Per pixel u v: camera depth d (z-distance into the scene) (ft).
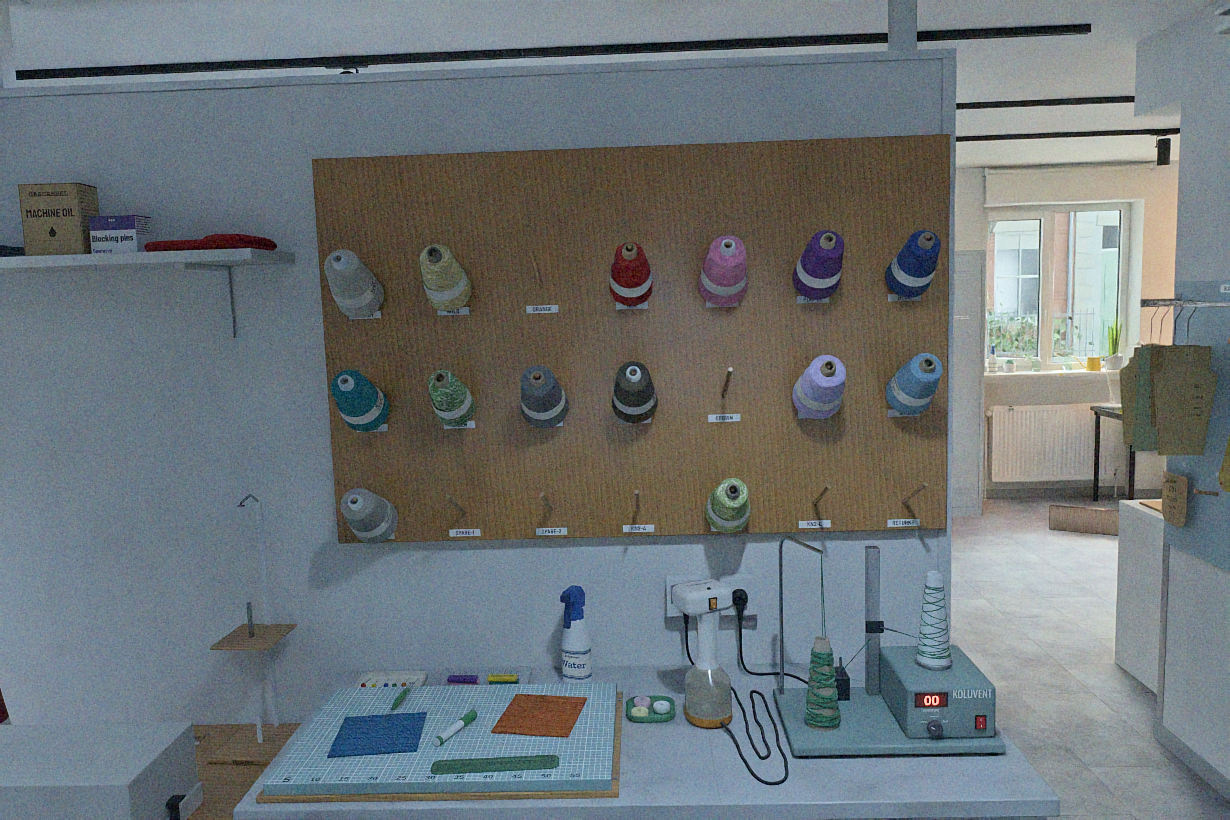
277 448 6.981
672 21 9.946
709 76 6.560
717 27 10.227
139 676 7.233
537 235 6.633
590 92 6.599
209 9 9.036
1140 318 23.585
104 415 6.992
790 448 6.759
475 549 7.026
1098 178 23.100
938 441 6.719
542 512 6.875
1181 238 10.663
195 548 7.095
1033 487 24.647
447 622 7.102
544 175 6.581
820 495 6.494
